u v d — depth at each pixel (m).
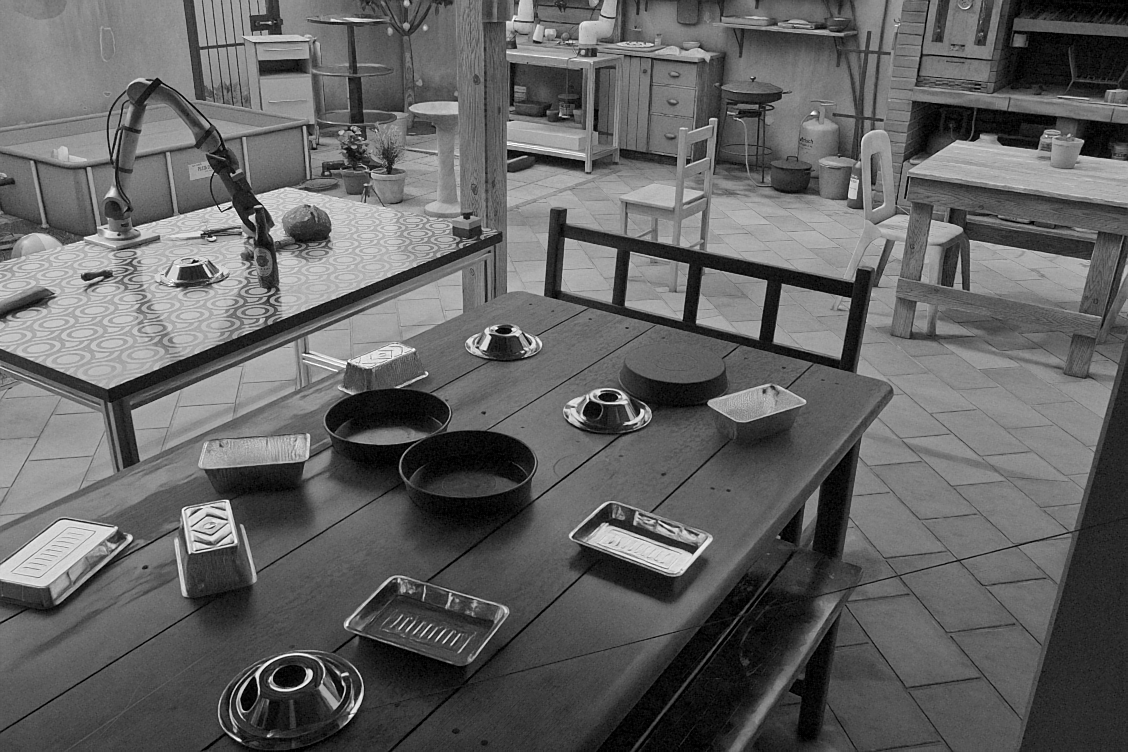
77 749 1.308
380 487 1.926
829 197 7.231
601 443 2.108
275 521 1.810
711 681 1.947
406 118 8.453
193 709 1.378
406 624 1.552
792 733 2.439
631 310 3.256
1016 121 6.899
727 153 8.295
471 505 1.816
